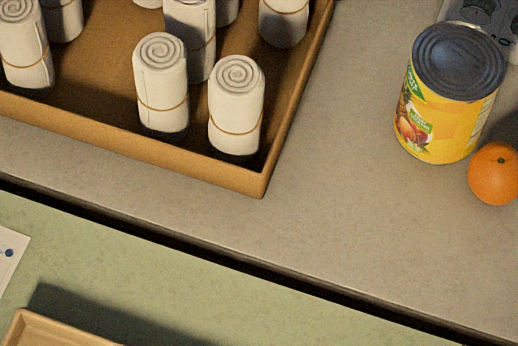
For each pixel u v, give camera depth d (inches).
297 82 35.94
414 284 34.49
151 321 33.69
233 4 37.52
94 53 37.96
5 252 34.57
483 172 34.51
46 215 35.24
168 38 33.08
